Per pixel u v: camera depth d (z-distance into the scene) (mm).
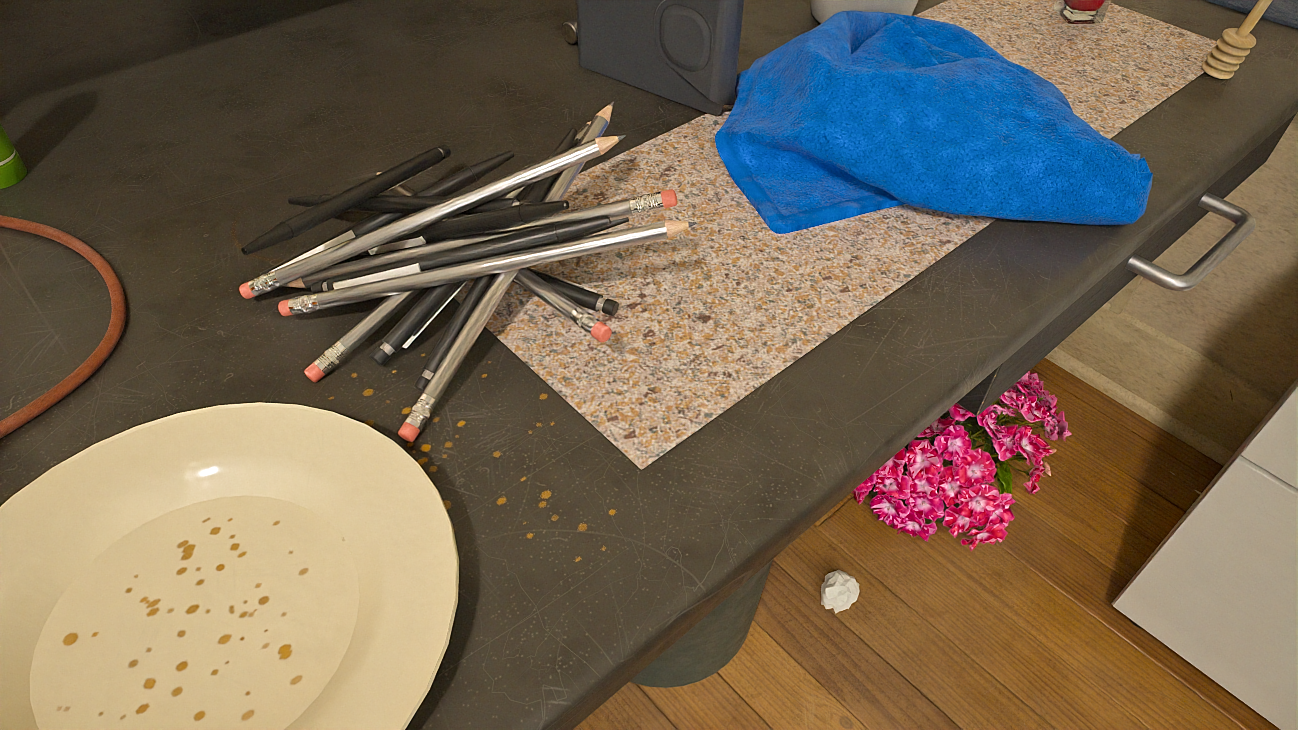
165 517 313
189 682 272
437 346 364
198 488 318
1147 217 464
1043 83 524
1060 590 1139
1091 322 1355
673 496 331
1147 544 1190
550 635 291
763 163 472
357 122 507
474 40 580
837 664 1062
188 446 323
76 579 296
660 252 429
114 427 348
